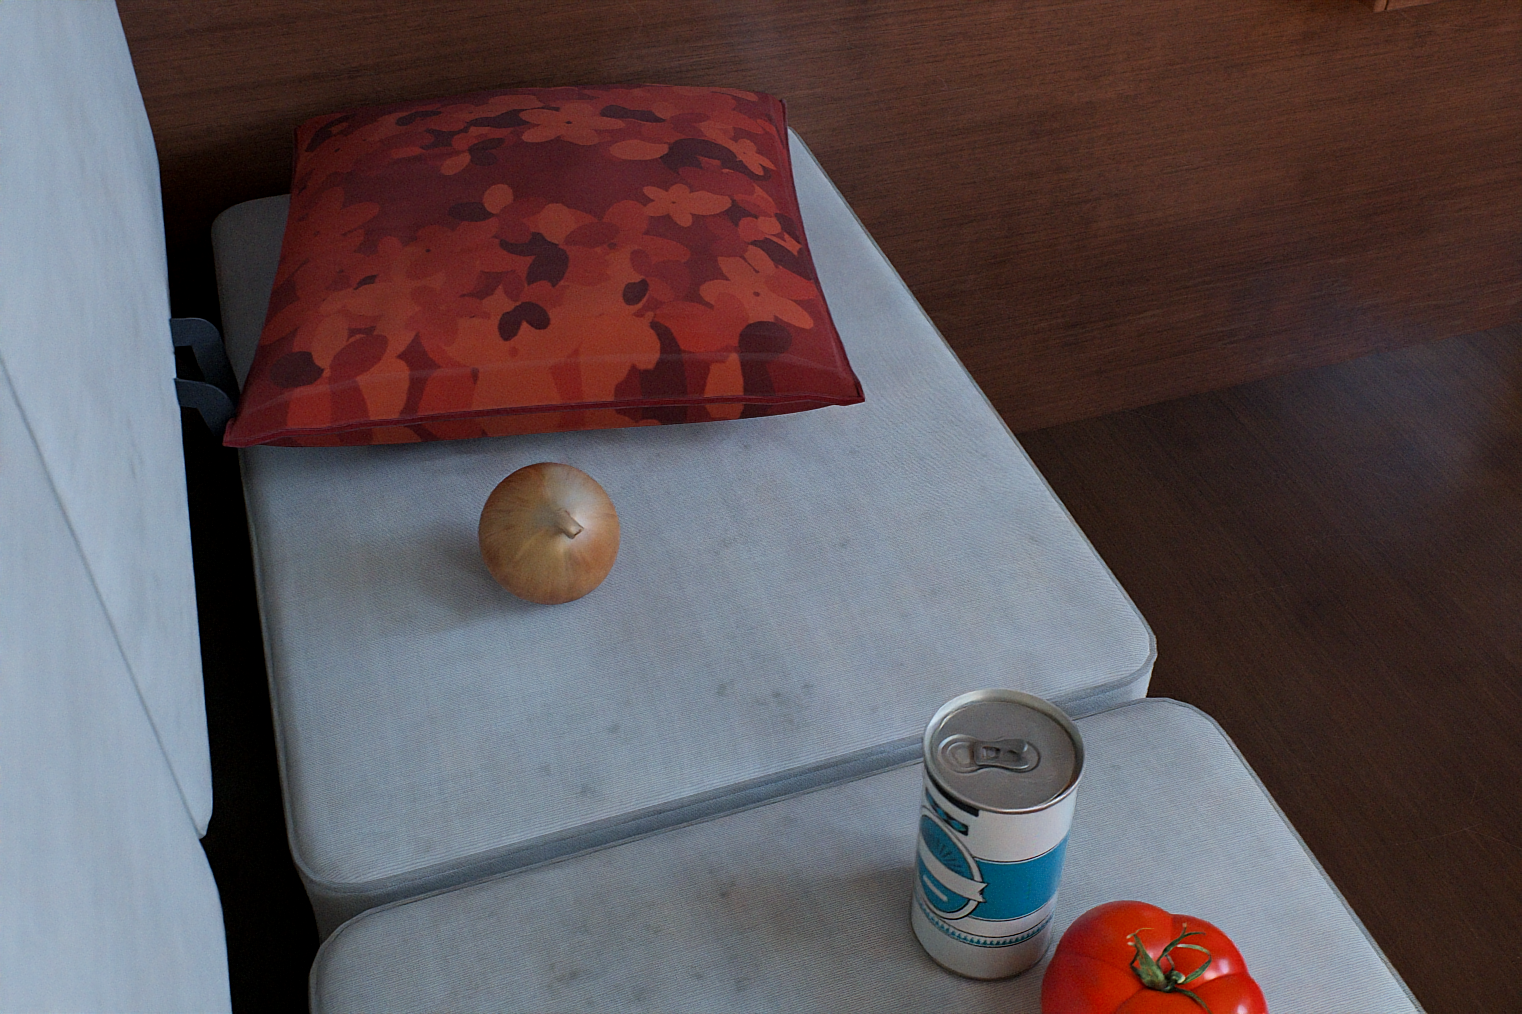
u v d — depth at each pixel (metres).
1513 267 1.780
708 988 0.687
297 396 0.893
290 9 1.130
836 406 1.000
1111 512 1.595
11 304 0.504
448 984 0.694
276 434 0.894
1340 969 0.701
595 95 1.076
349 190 0.983
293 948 1.035
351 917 0.757
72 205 0.642
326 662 0.837
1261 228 1.605
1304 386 1.755
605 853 0.750
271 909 1.037
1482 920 1.235
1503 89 1.587
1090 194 1.498
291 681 0.830
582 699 0.816
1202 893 0.728
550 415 0.925
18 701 0.388
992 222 1.481
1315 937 0.713
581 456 0.959
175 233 1.215
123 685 0.534
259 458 0.968
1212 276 1.628
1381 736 1.375
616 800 0.774
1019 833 0.621
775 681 0.827
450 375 0.902
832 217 1.180
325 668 0.834
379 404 0.902
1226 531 1.574
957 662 0.839
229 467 1.273
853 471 0.951
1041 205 1.487
